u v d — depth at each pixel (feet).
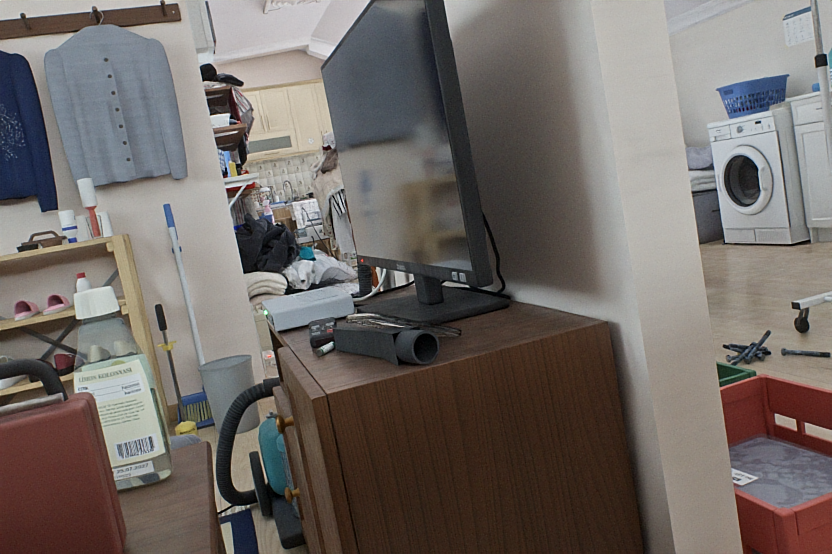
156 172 9.583
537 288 3.803
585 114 3.009
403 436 2.838
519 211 3.818
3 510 1.647
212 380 8.775
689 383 3.024
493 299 3.881
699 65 18.979
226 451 5.949
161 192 9.924
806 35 15.646
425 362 2.896
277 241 16.202
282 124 32.623
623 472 3.140
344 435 2.768
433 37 2.906
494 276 4.341
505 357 2.950
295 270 16.699
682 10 18.449
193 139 10.014
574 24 2.947
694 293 3.010
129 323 9.883
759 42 16.918
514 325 3.344
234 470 7.597
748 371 4.947
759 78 17.143
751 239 15.897
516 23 3.418
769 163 14.983
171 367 9.062
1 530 1.648
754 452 4.435
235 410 5.906
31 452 1.659
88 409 1.747
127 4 9.692
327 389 2.805
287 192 33.838
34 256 9.506
